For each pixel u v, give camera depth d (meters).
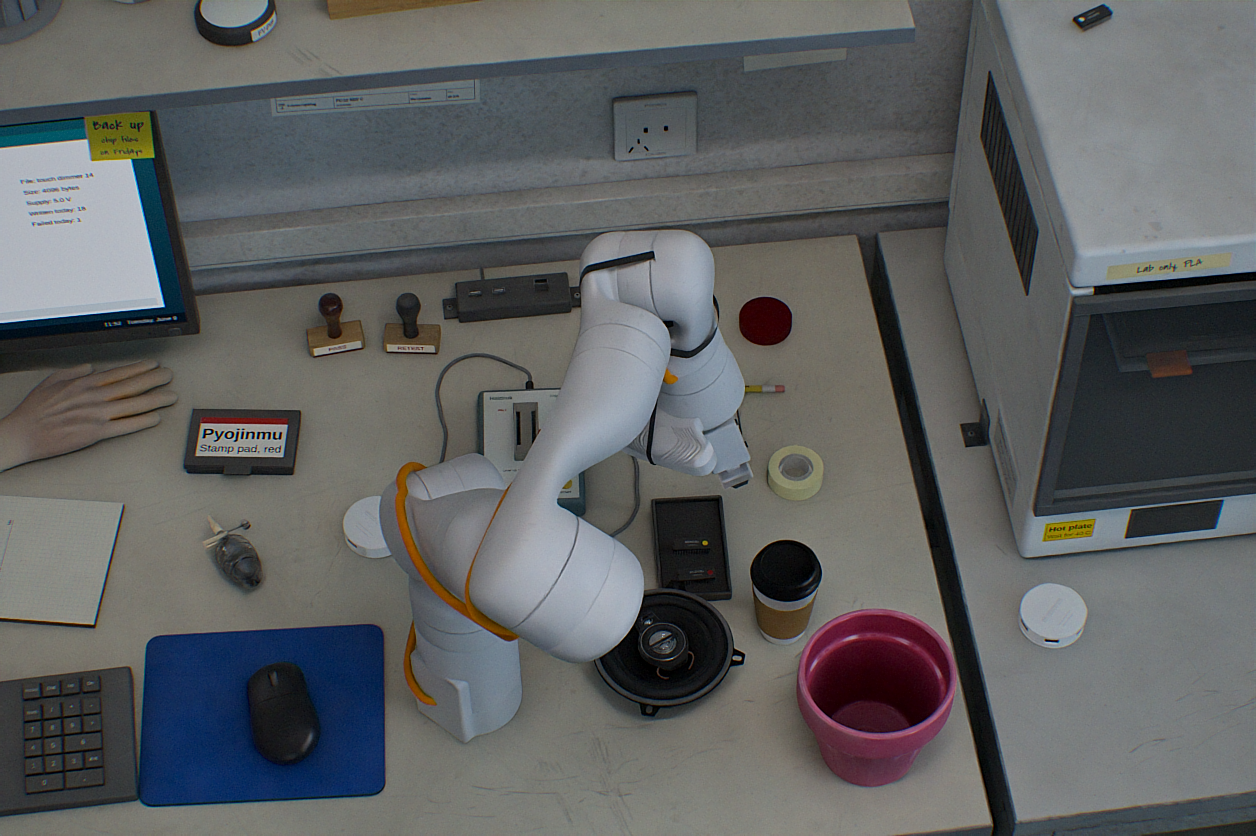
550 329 2.649
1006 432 2.443
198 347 2.639
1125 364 2.388
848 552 2.464
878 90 2.585
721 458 2.107
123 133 2.286
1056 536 2.413
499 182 2.628
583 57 2.161
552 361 2.621
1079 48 2.247
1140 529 2.420
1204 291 2.133
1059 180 2.145
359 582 2.447
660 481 2.521
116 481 2.528
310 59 2.160
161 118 2.499
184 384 2.607
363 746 2.325
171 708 2.353
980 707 2.395
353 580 2.449
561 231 2.659
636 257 1.909
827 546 2.469
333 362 2.624
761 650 2.393
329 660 2.386
